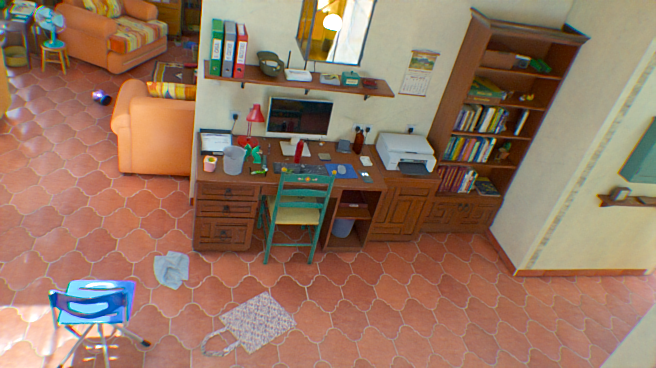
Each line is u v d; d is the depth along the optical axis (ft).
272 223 12.051
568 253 14.382
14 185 13.289
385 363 11.105
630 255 15.075
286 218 12.206
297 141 13.035
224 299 11.634
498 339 12.372
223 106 12.520
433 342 11.870
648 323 10.285
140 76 19.781
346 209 13.275
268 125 12.484
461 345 11.972
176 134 13.924
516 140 14.523
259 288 12.127
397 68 12.882
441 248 14.837
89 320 8.989
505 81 13.759
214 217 11.963
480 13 11.933
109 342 10.143
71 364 9.604
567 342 12.770
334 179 12.277
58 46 18.154
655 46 10.648
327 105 12.611
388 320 12.140
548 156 13.357
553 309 13.678
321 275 12.919
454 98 13.019
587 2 12.333
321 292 12.435
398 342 11.658
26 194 13.107
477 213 15.130
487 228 15.626
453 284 13.664
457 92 12.891
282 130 12.654
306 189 11.645
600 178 12.764
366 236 13.483
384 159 13.283
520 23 12.802
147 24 20.386
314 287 12.523
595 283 14.988
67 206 13.057
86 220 12.788
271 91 12.544
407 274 13.612
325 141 13.708
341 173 12.463
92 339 10.120
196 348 10.440
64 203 13.124
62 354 9.731
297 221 12.213
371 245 14.292
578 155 12.347
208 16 11.144
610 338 13.209
